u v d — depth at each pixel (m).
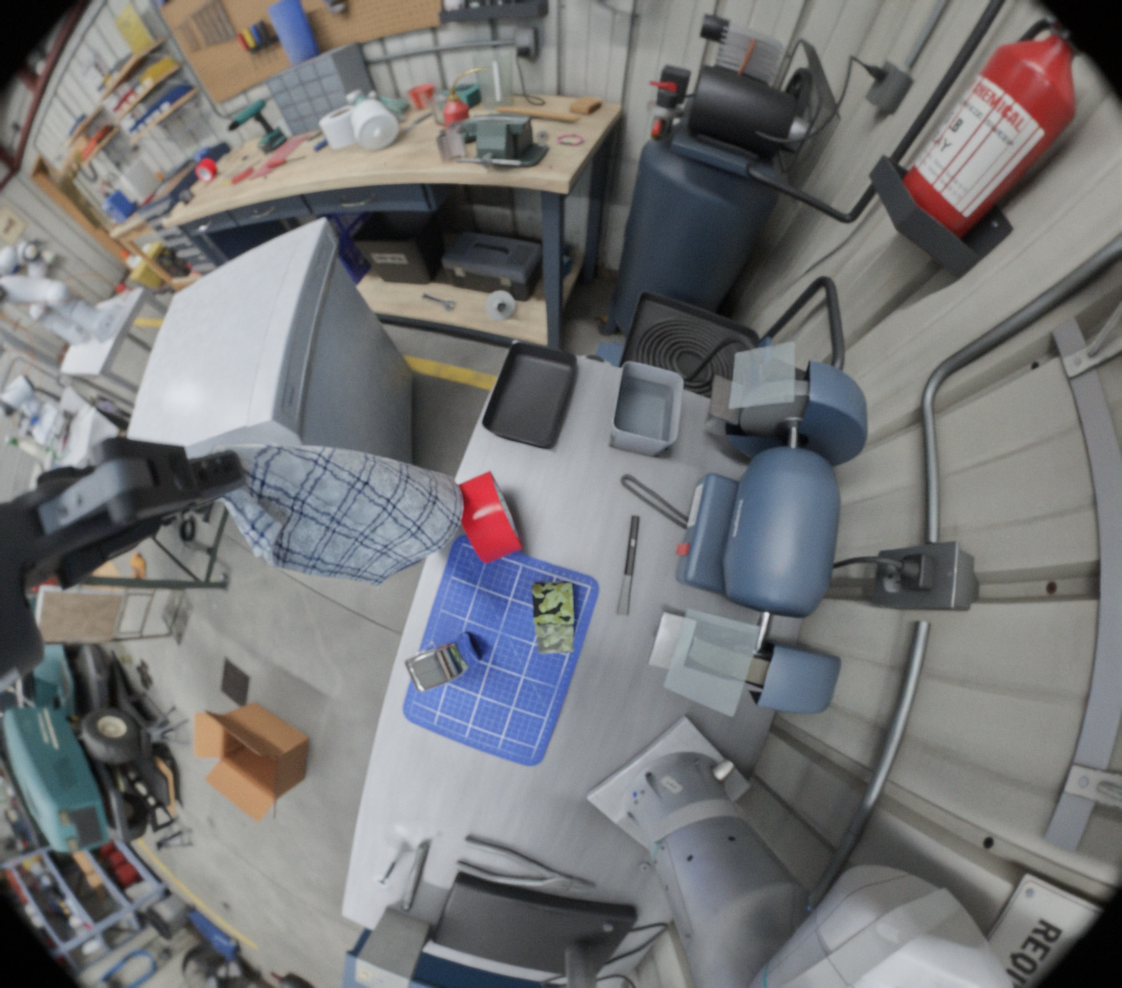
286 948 0.690
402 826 0.383
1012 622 0.138
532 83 0.717
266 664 1.192
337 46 0.506
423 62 0.639
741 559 0.328
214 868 0.817
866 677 0.296
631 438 0.453
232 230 1.200
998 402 0.187
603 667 0.449
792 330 0.735
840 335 0.460
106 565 1.243
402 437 1.254
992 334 0.180
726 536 0.425
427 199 0.764
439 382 1.480
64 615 0.528
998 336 0.174
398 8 0.408
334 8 0.340
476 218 1.406
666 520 0.494
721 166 0.511
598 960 0.285
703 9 0.355
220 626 1.219
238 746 0.994
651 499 0.501
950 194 0.158
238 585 1.269
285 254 0.609
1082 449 0.088
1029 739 0.078
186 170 0.781
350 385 0.875
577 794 0.405
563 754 0.420
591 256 1.423
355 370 0.907
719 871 0.189
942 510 0.256
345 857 0.976
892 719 0.222
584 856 0.377
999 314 0.174
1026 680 0.104
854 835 0.182
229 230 1.181
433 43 0.568
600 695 0.440
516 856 0.369
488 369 1.493
